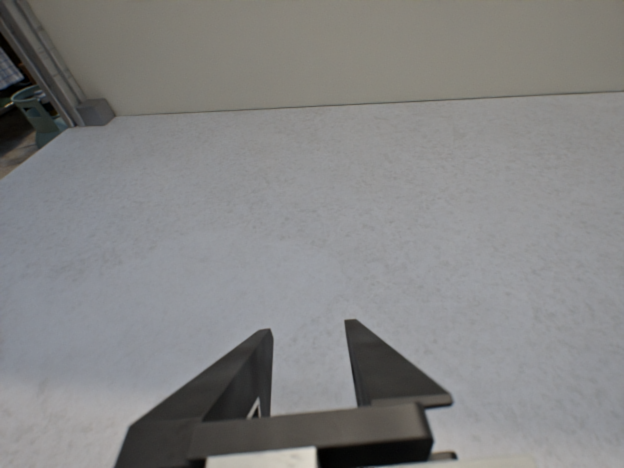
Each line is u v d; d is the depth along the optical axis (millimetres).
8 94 2554
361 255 299
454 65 464
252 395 119
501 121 439
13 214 409
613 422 189
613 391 200
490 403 203
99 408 227
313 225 335
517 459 62
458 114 465
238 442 66
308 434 65
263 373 141
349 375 224
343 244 311
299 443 64
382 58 469
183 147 485
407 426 64
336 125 481
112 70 535
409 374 86
